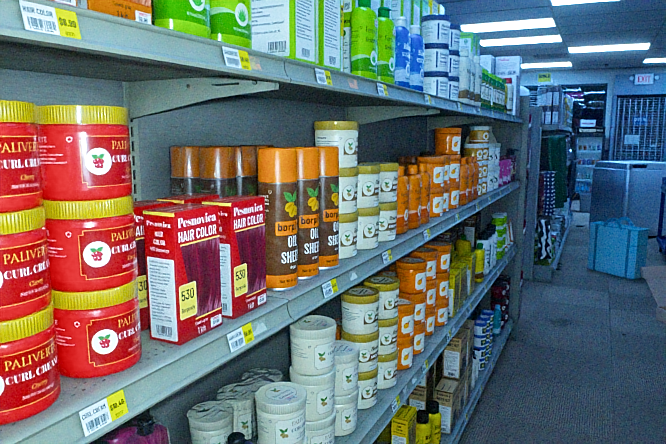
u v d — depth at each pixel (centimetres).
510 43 823.3
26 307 47.6
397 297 139.9
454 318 197.0
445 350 217.9
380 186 130.0
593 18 642.4
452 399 206.1
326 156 101.4
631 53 908.6
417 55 141.6
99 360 56.9
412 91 133.4
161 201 74.9
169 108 90.2
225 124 119.3
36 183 48.5
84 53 61.0
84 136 53.2
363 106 171.3
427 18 165.6
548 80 1152.5
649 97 1080.7
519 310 362.9
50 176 53.6
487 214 340.8
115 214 56.2
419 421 184.5
